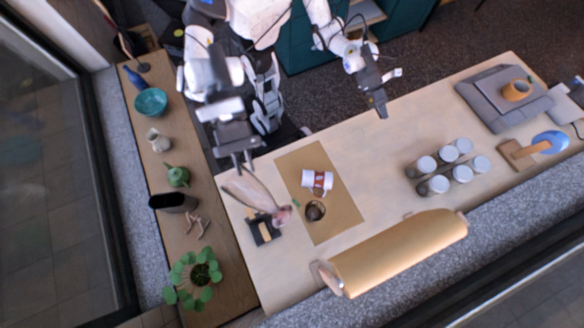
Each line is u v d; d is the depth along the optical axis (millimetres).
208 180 1444
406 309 809
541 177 972
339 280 634
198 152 1510
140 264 1278
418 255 625
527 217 915
